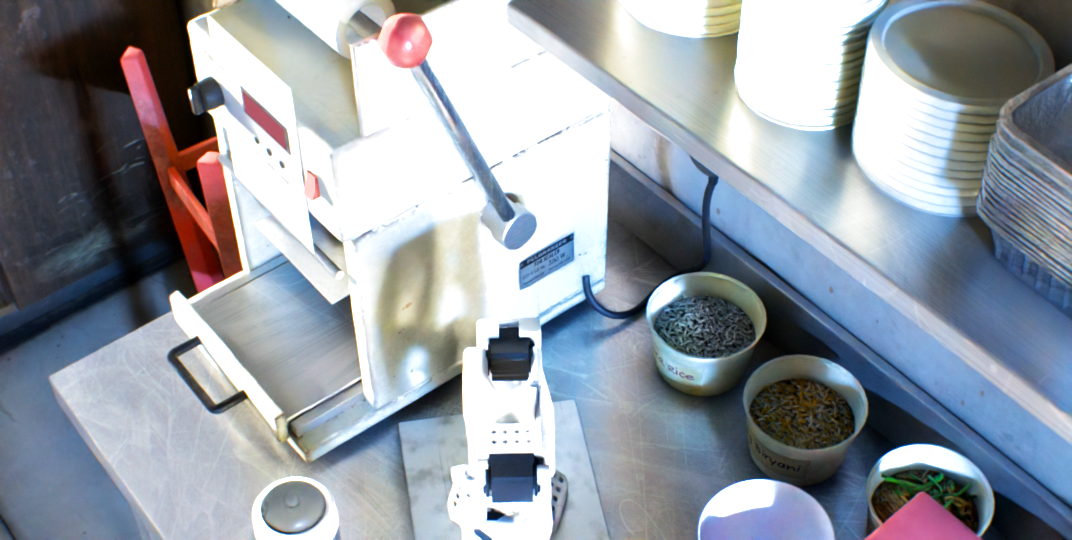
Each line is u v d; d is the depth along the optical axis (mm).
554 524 1289
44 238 2534
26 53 2291
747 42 972
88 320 2697
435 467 1351
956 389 1294
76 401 1426
